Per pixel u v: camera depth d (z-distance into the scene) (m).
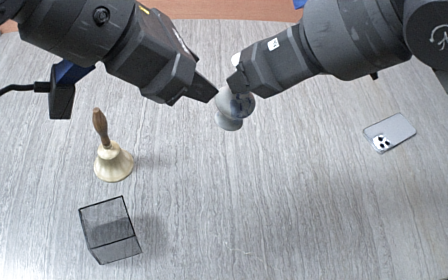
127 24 0.287
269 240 0.598
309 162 0.707
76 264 0.546
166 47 0.298
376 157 0.723
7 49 0.918
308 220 0.625
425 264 0.561
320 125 0.772
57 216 0.601
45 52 0.904
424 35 0.196
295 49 0.303
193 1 0.968
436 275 0.545
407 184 0.680
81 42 0.254
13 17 0.230
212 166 0.691
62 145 0.704
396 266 0.563
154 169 0.680
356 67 0.277
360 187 0.673
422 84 0.899
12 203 0.607
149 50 0.289
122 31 0.267
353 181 0.682
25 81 0.827
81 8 0.235
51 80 0.320
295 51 0.304
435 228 0.611
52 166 0.669
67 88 0.310
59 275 0.529
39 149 0.693
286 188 0.667
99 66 0.866
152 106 0.784
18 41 0.943
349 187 0.672
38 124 0.737
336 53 0.274
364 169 0.701
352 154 0.725
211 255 0.577
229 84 0.407
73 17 0.235
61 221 0.595
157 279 0.544
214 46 0.932
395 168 0.706
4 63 0.875
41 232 0.576
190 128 0.749
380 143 0.733
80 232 0.585
